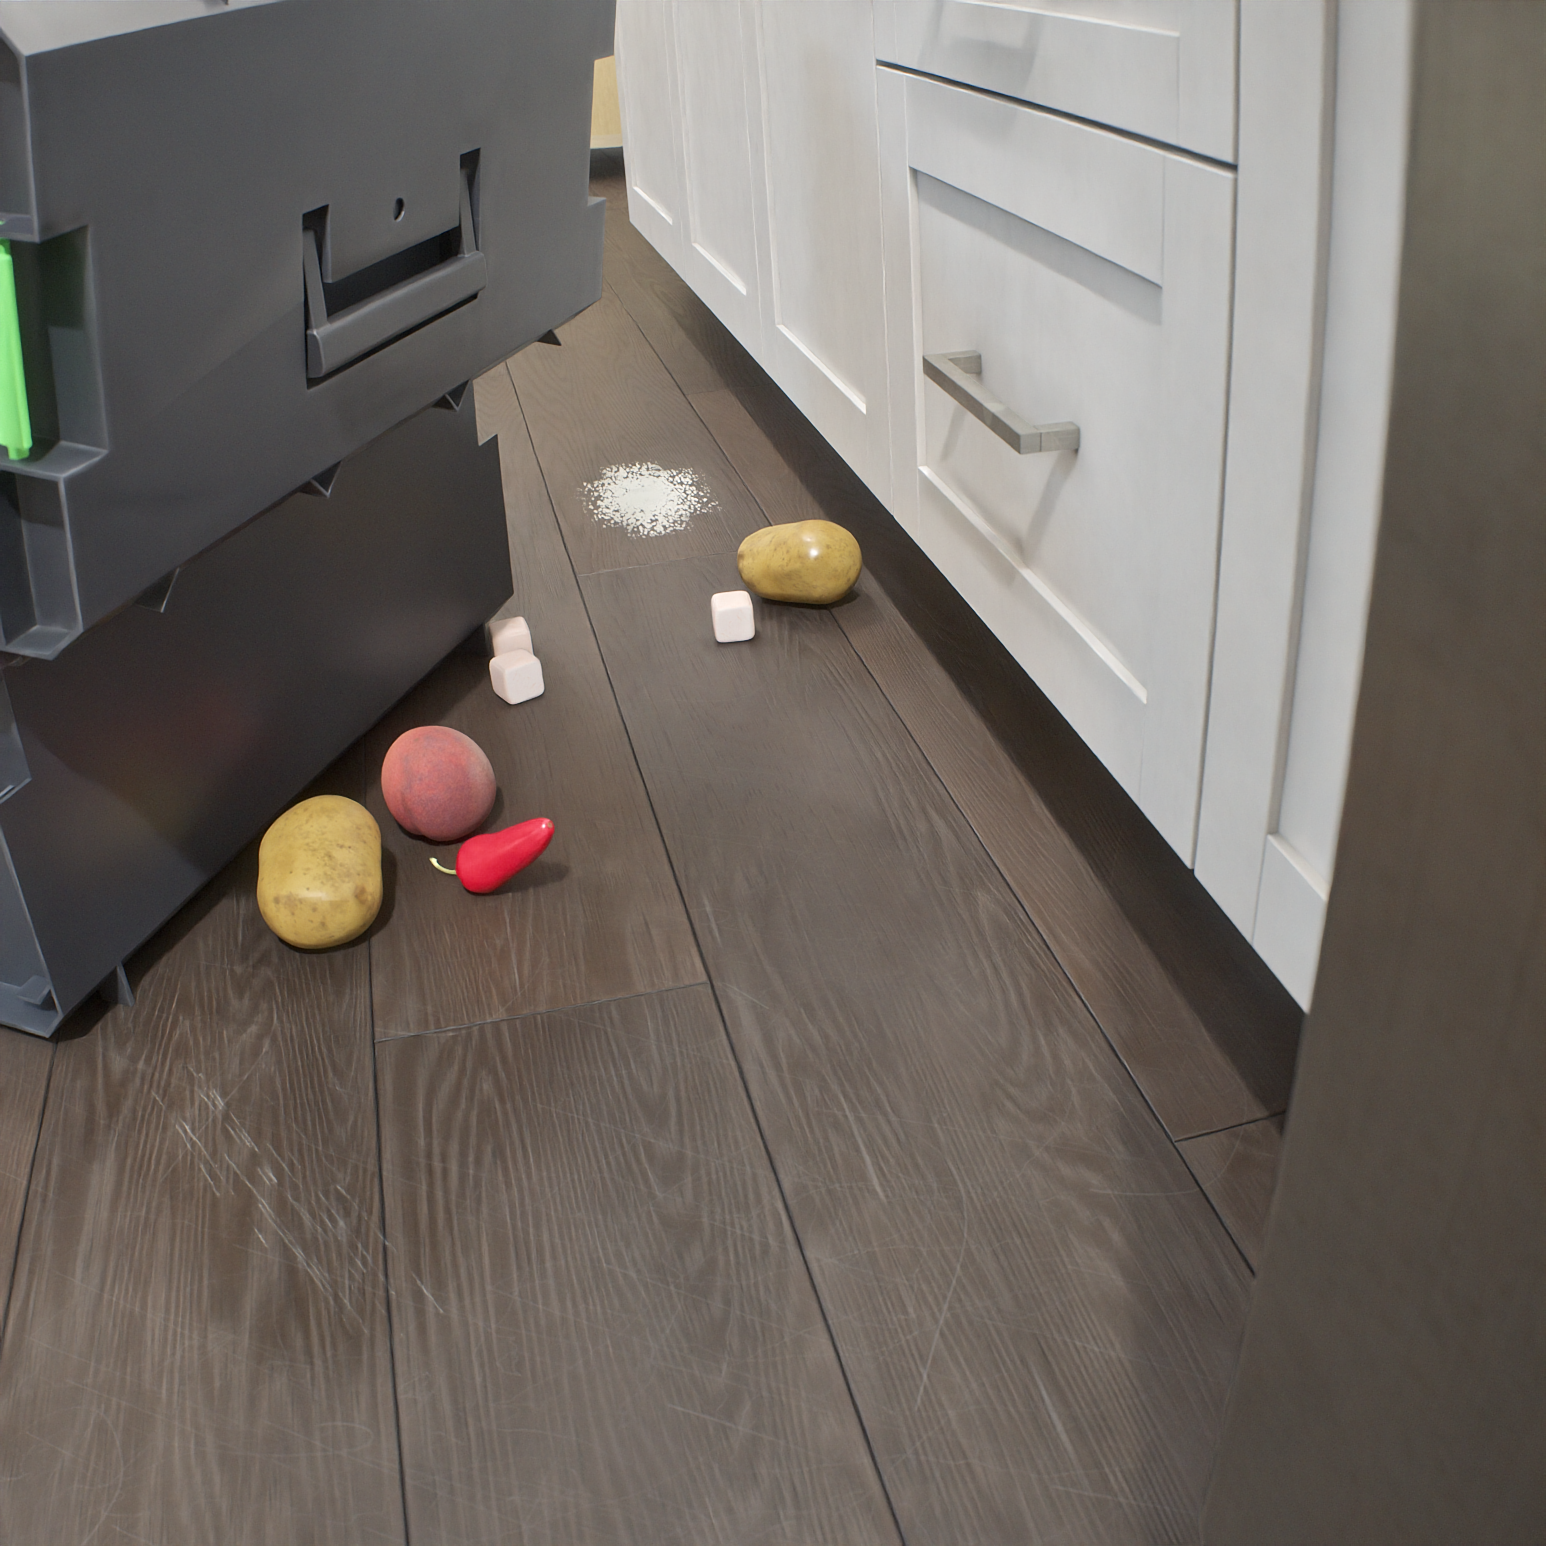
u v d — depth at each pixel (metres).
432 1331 0.644
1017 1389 0.597
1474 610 0.234
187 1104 0.778
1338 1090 0.303
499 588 1.204
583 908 0.908
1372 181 0.474
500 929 0.896
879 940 0.863
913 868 0.920
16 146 0.561
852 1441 0.583
